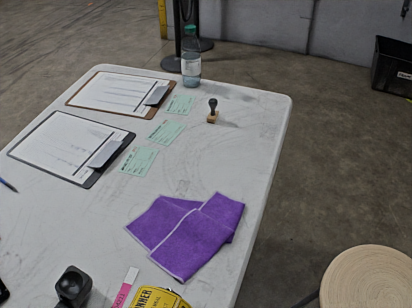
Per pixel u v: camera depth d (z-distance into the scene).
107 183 0.814
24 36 3.403
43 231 0.711
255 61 2.778
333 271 0.765
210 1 2.869
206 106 1.039
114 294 0.607
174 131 0.952
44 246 0.682
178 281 0.627
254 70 2.665
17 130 2.169
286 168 1.866
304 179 1.802
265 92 1.093
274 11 2.728
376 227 1.553
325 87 2.481
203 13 2.973
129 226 0.719
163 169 0.846
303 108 2.280
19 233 0.705
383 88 2.411
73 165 0.855
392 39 2.449
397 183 1.758
